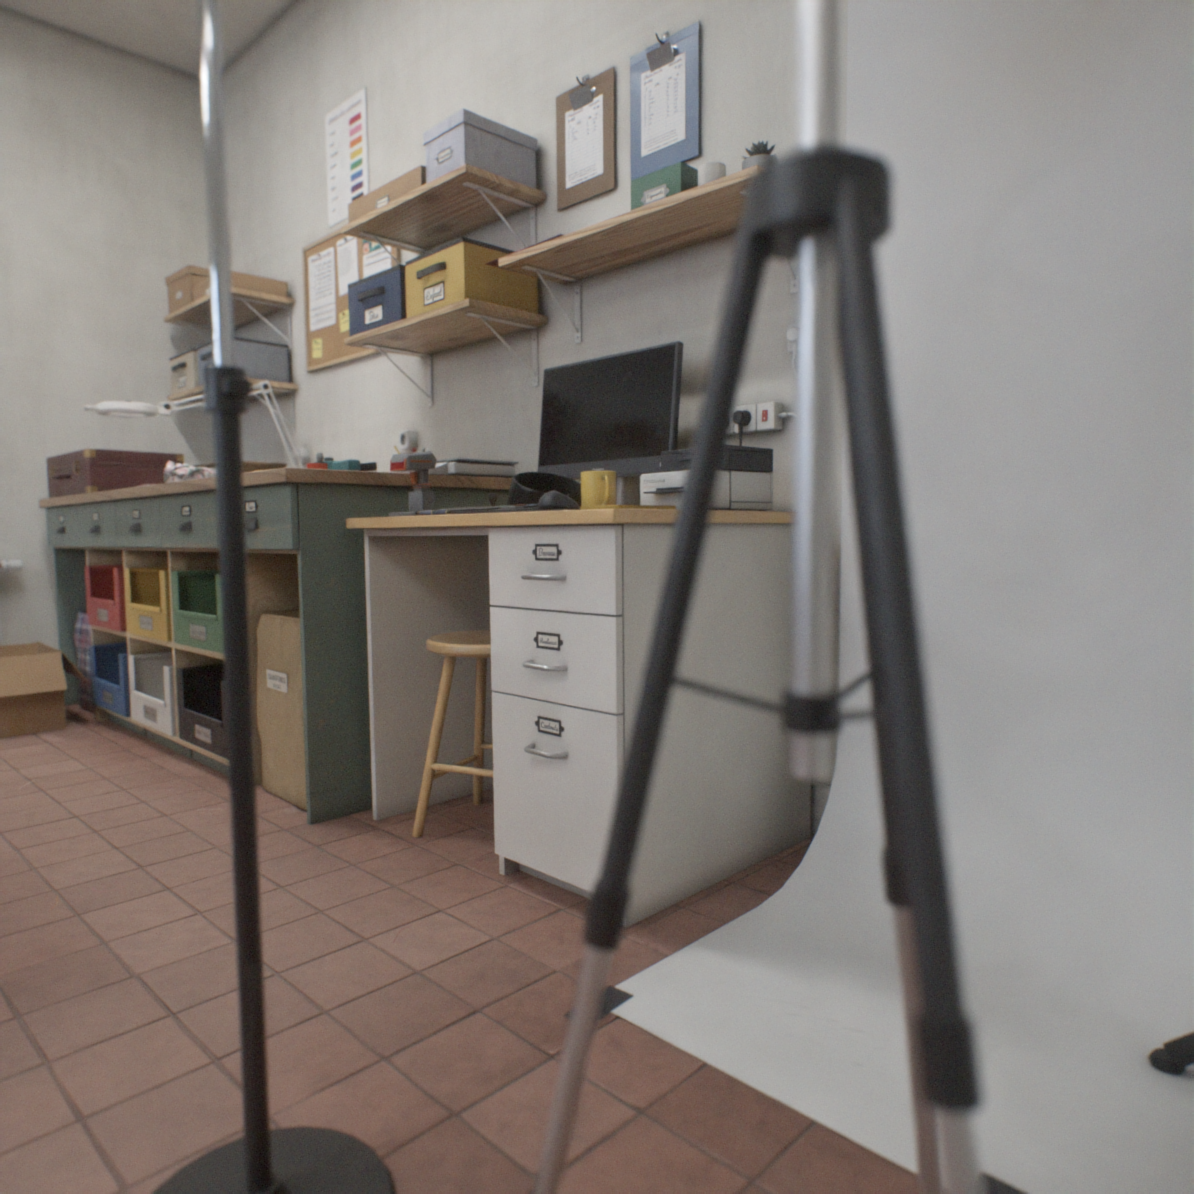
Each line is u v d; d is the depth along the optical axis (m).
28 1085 1.134
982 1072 1.134
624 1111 1.071
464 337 2.756
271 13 3.595
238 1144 0.990
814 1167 0.972
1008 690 1.583
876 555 0.467
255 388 3.673
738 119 2.076
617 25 2.325
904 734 0.451
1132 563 1.431
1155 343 1.389
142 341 3.976
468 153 2.377
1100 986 1.315
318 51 3.422
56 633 3.785
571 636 1.587
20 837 2.071
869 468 0.472
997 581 1.584
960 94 1.577
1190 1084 1.106
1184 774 1.398
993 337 1.563
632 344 2.358
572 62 2.451
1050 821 1.526
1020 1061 1.157
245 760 0.844
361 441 3.379
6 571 3.585
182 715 2.695
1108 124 1.416
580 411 2.297
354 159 3.279
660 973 1.396
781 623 1.882
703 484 0.556
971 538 1.613
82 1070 1.164
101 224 3.834
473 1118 1.060
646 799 0.590
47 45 3.658
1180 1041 1.113
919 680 0.453
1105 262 1.431
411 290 2.578
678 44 2.173
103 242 3.843
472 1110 1.075
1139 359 1.406
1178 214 1.357
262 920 1.611
